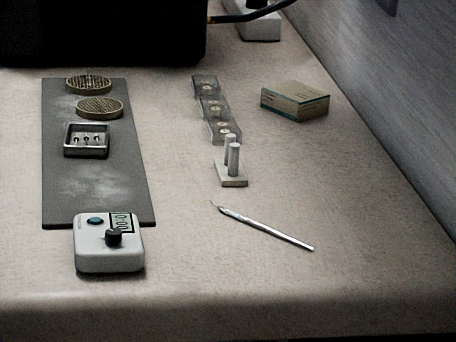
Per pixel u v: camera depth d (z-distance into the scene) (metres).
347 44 1.500
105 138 1.257
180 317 0.979
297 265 1.040
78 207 1.116
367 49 1.407
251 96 1.476
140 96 1.450
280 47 1.692
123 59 1.592
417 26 1.217
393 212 1.162
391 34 1.309
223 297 0.986
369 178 1.242
